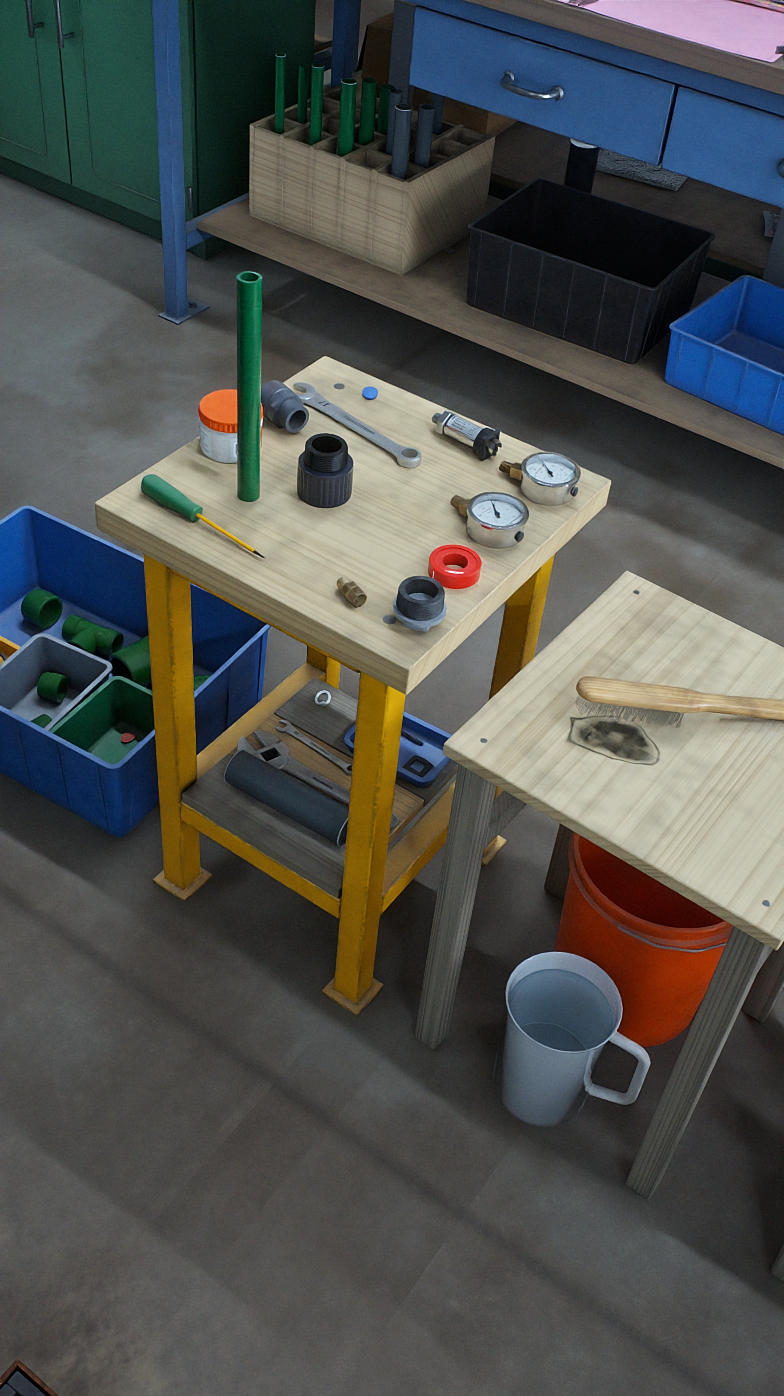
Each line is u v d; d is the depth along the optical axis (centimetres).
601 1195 162.9
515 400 292.0
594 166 282.7
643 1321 152.5
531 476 150.5
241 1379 145.0
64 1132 163.9
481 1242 157.7
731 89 205.7
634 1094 163.0
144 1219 156.9
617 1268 156.6
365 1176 162.5
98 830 198.1
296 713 187.9
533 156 333.9
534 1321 151.6
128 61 301.5
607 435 284.6
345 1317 150.5
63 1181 159.5
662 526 262.5
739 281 267.0
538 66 222.1
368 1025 177.6
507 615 168.8
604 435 284.5
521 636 169.4
